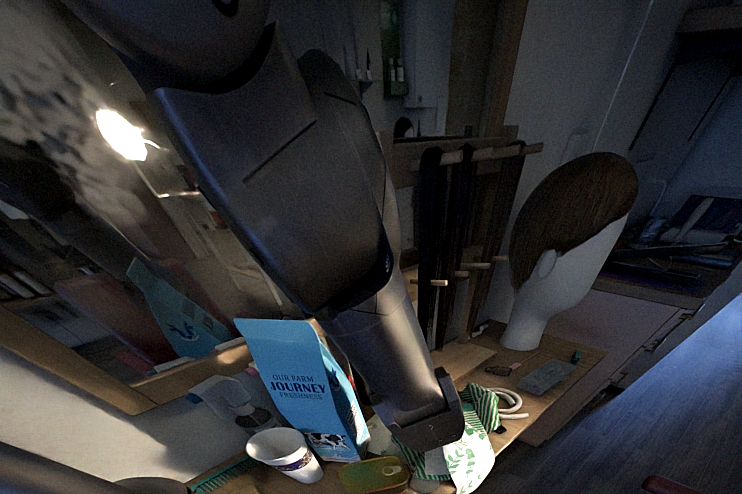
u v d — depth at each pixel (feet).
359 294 0.440
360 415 1.253
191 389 0.926
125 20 0.183
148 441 1.099
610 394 5.771
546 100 1.268
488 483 4.391
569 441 4.951
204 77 0.218
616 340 2.713
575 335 2.893
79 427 0.906
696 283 2.305
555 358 2.061
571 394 3.531
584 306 2.623
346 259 0.369
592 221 1.287
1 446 0.492
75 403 0.856
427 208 0.941
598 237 1.358
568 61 1.206
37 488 0.546
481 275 1.476
